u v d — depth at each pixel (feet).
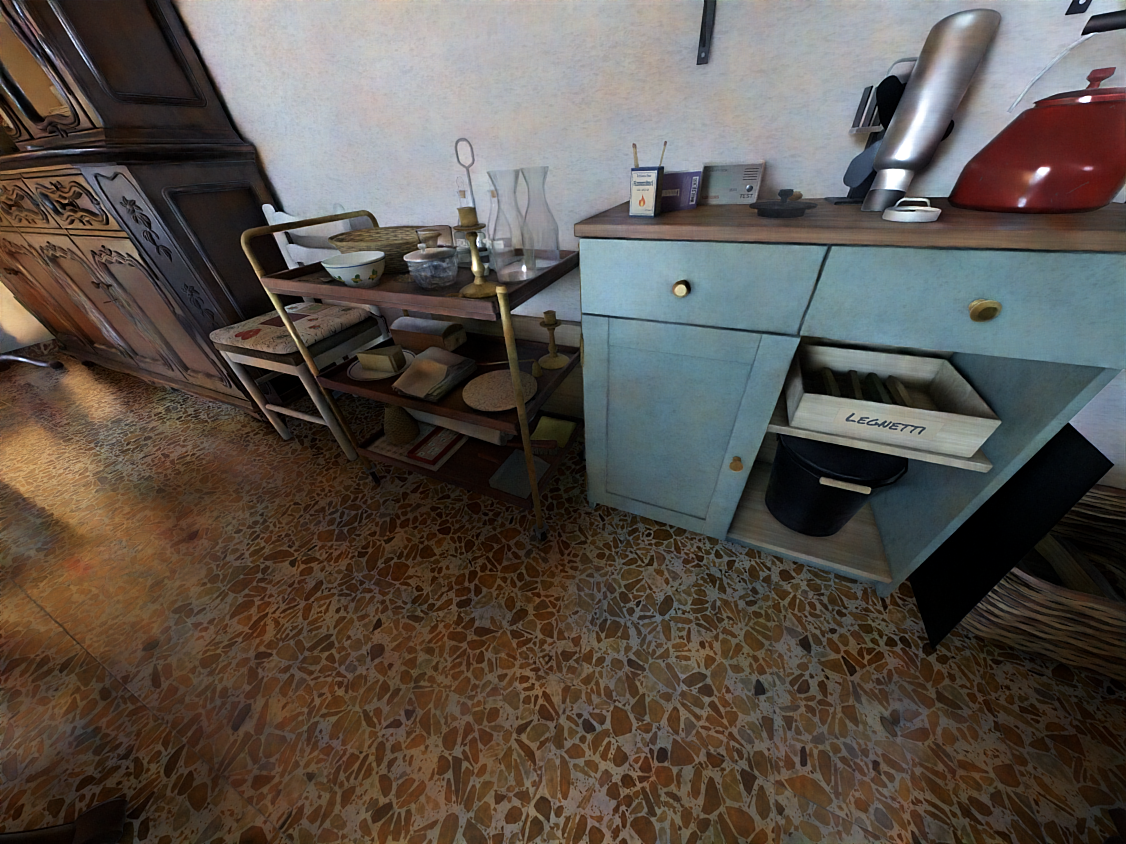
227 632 2.935
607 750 2.245
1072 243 1.384
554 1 2.446
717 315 2.071
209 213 3.985
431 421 3.942
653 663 2.612
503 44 2.693
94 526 3.906
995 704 2.333
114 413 5.782
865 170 2.033
